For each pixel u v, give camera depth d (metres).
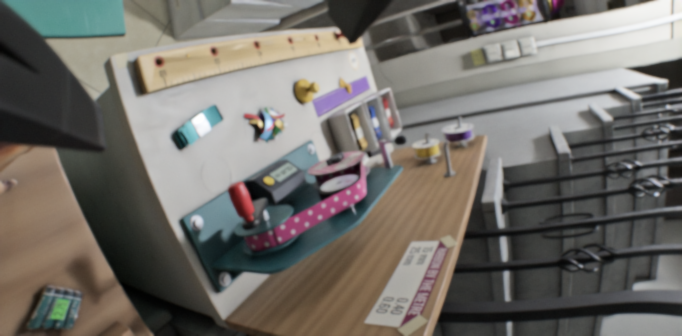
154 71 0.369
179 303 0.512
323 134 0.711
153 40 1.253
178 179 0.404
